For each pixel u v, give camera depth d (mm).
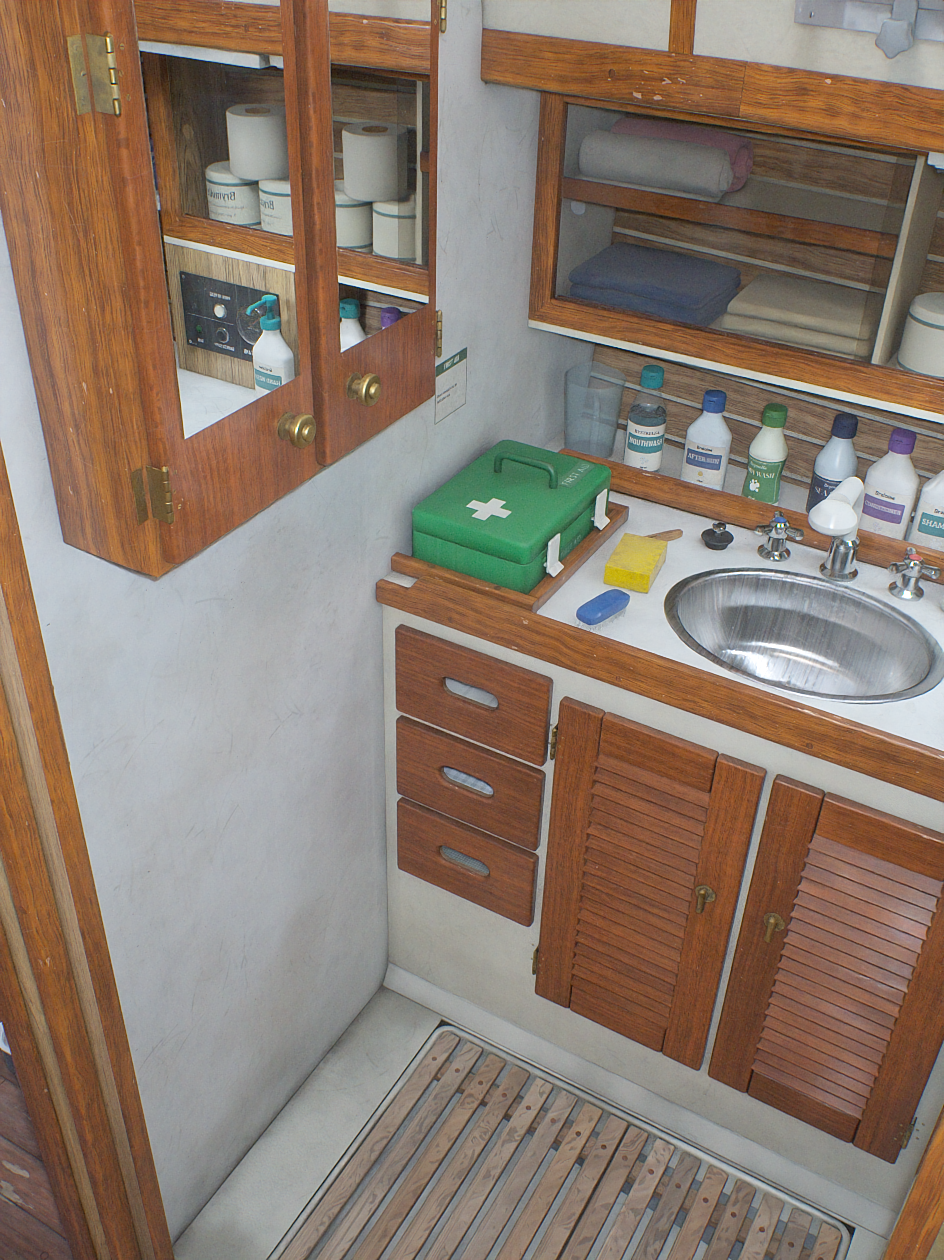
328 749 1715
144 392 995
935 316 1621
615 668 1537
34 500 1089
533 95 1647
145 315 955
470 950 2013
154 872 1435
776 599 1743
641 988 1820
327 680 1652
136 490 1031
